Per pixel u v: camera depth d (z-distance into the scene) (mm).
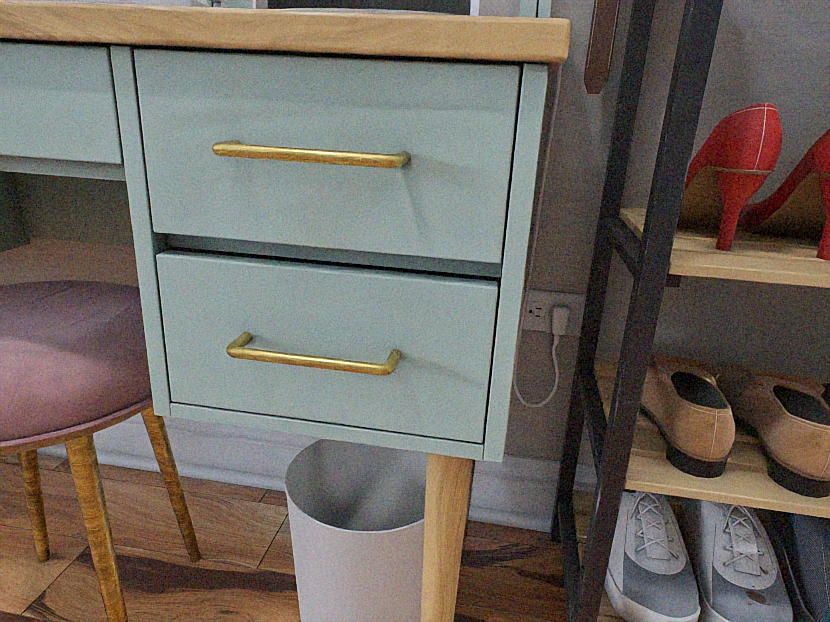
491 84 378
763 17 758
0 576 892
